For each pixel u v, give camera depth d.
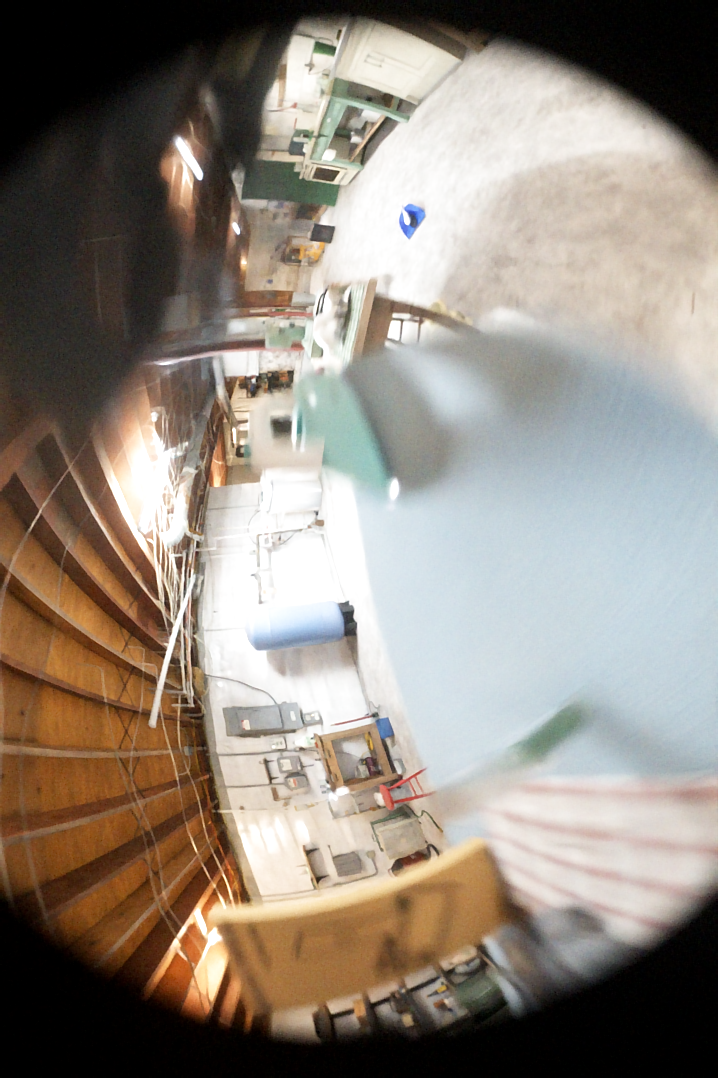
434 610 0.218
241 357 4.456
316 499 5.110
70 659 0.986
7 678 0.413
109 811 0.515
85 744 0.775
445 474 0.191
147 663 2.164
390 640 0.310
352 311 0.684
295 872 1.423
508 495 0.136
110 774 0.840
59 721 0.656
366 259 2.066
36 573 0.834
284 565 4.771
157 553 2.936
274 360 4.745
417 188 0.918
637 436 0.059
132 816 0.757
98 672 1.263
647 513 0.060
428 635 0.228
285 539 5.153
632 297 0.307
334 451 0.278
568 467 0.096
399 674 0.290
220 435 7.598
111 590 1.781
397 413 0.248
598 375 0.068
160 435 2.940
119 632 1.769
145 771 1.260
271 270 7.829
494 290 0.848
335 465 0.271
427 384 0.194
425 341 0.183
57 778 0.407
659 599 0.054
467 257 0.897
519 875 0.060
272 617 3.276
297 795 2.323
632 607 0.066
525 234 0.525
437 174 0.687
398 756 2.422
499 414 0.132
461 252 0.916
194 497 4.554
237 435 7.788
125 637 1.856
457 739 0.178
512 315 0.820
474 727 0.159
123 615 1.706
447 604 0.200
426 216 1.006
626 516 0.070
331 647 3.958
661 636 0.050
